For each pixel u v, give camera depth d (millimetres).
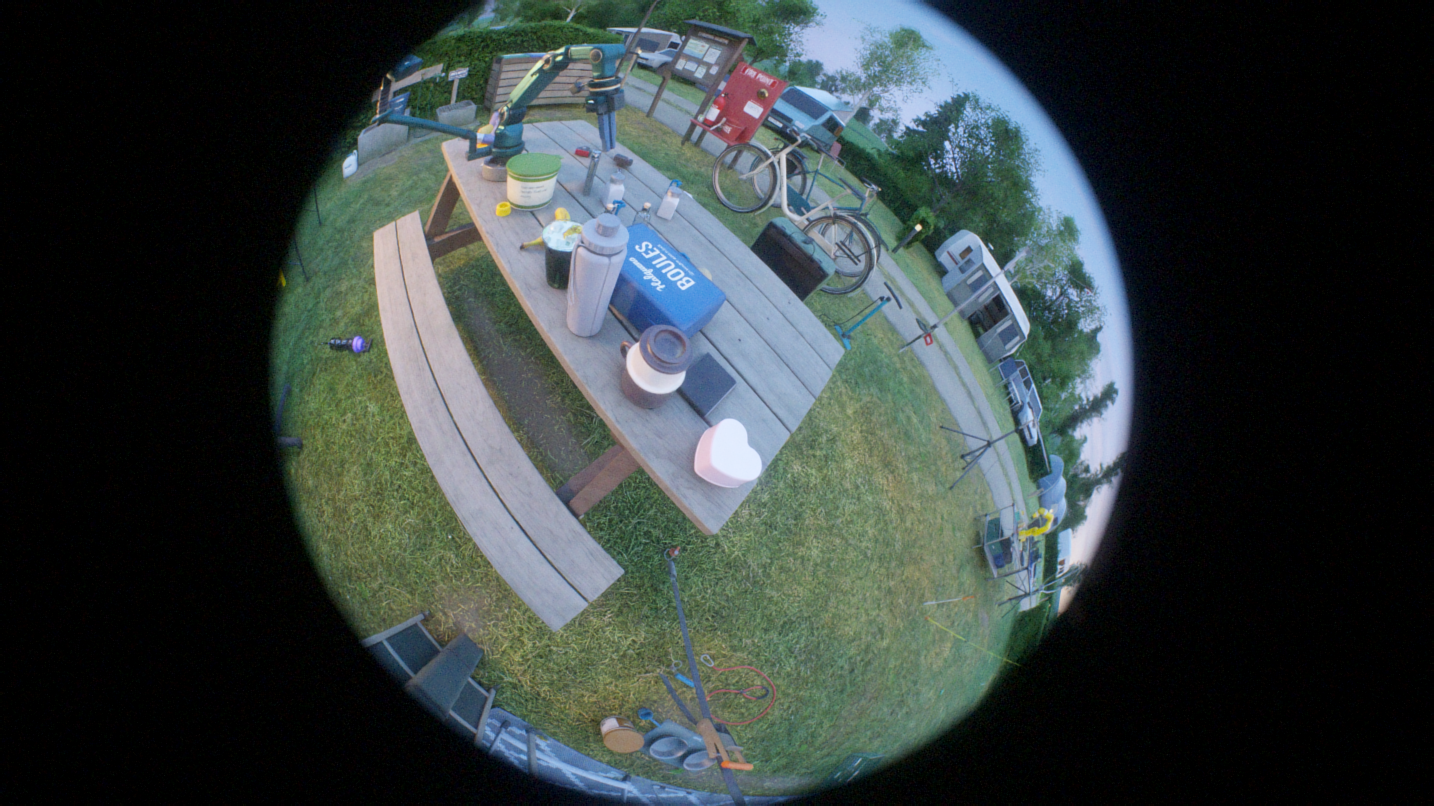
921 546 1685
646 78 6274
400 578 495
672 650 841
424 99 1250
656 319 537
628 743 435
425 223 1182
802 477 1520
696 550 1110
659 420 519
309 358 497
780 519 1341
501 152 556
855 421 1953
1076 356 14432
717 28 1955
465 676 315
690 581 1023
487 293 1222
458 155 608
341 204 761
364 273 838
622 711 602
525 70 1819
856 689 906
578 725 484
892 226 8459
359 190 898
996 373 7985
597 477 587
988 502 2728
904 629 1237
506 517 548
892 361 2692
